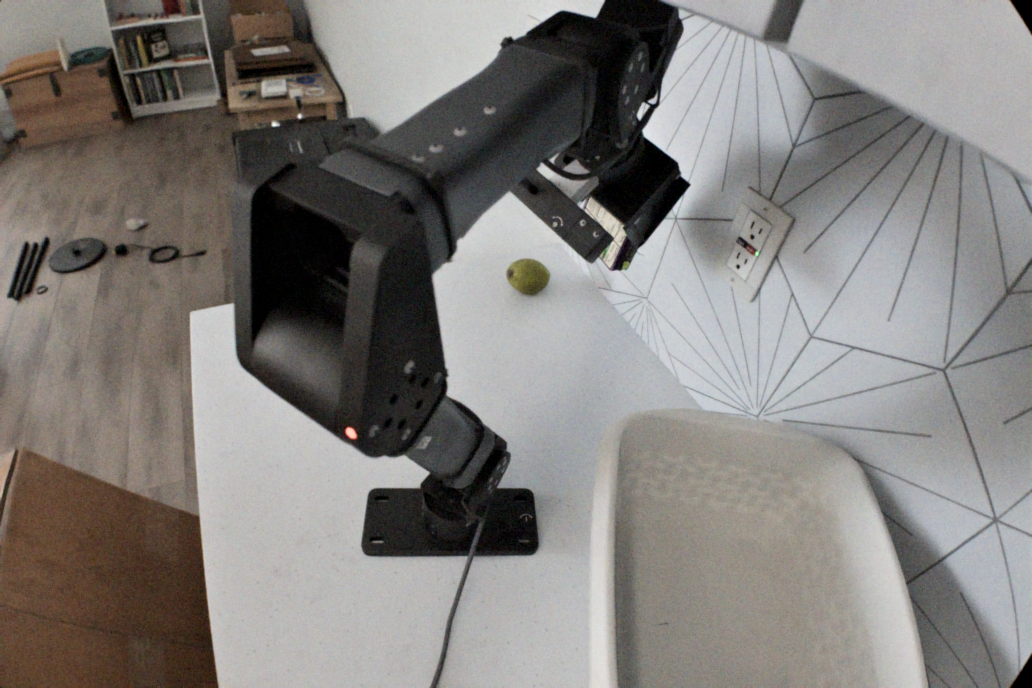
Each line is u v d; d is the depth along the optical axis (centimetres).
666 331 76.0
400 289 20.0
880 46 13.3
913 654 36.8
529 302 85.7
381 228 19.0
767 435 52.1
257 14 332.2
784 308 56.2
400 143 23.4
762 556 57.0
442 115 25.1
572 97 28.8
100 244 228.3
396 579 52.2
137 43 326.1
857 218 46.0
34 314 195.3
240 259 22.5
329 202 20.4
